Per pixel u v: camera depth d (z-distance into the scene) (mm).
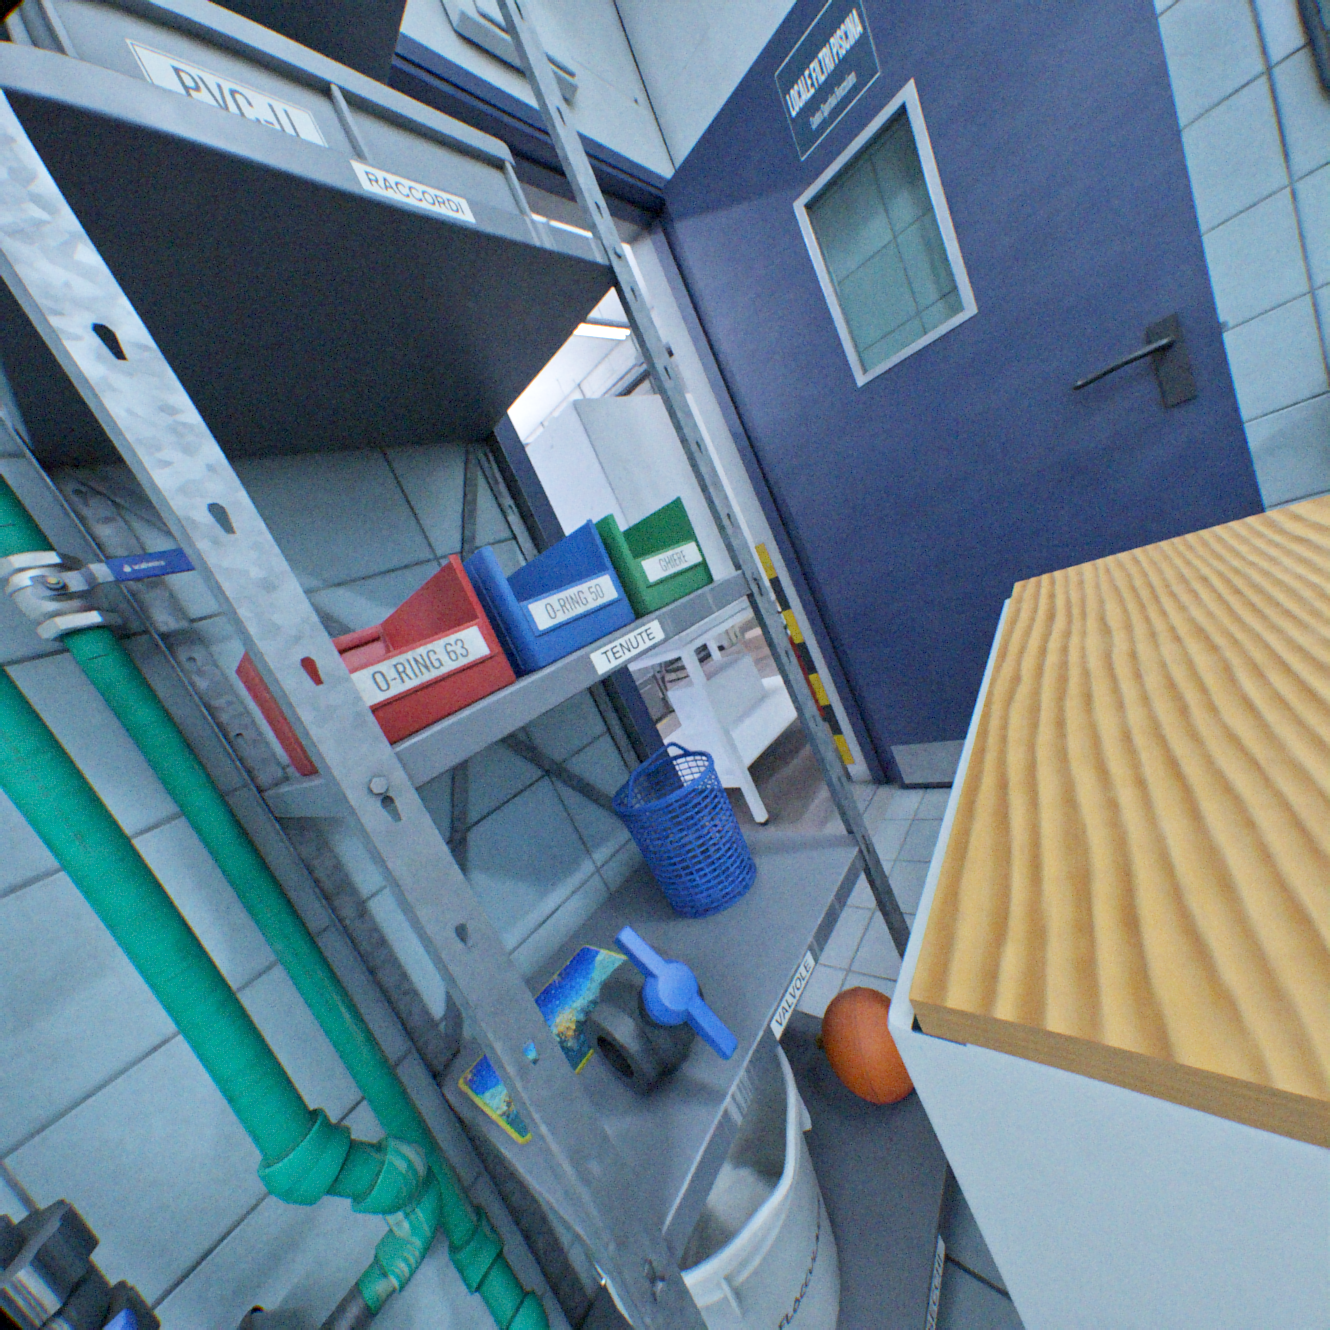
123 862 385
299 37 665
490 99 1109
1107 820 289
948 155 1125
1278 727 303
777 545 1782
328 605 696
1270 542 547
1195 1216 201
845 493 1531
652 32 1540
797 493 1621
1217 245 1090
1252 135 1025
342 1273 581
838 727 1959
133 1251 490
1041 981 223
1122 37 949
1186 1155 193
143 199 353
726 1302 540
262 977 577
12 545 480
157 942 387
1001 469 1276
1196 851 250
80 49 344
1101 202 1026
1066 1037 202
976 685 1518
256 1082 408
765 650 4902
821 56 1191
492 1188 670
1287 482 1153
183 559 526
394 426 742
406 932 681
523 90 1205
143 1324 403
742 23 1408
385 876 335
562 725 918
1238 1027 184
